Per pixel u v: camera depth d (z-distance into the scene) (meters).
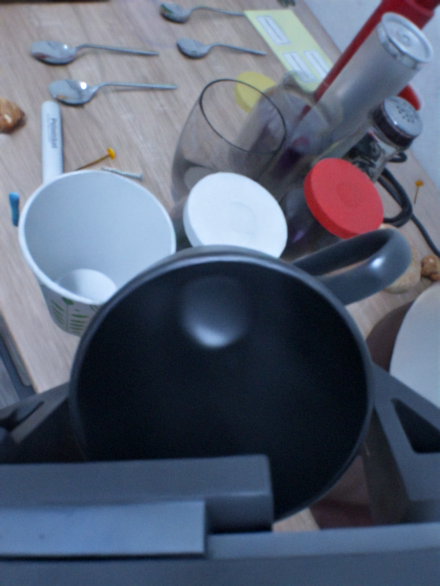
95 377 0.116
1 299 0.273
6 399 0.986
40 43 0.363
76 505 0.069
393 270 0.112
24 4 0.382
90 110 0.365
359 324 0.397
